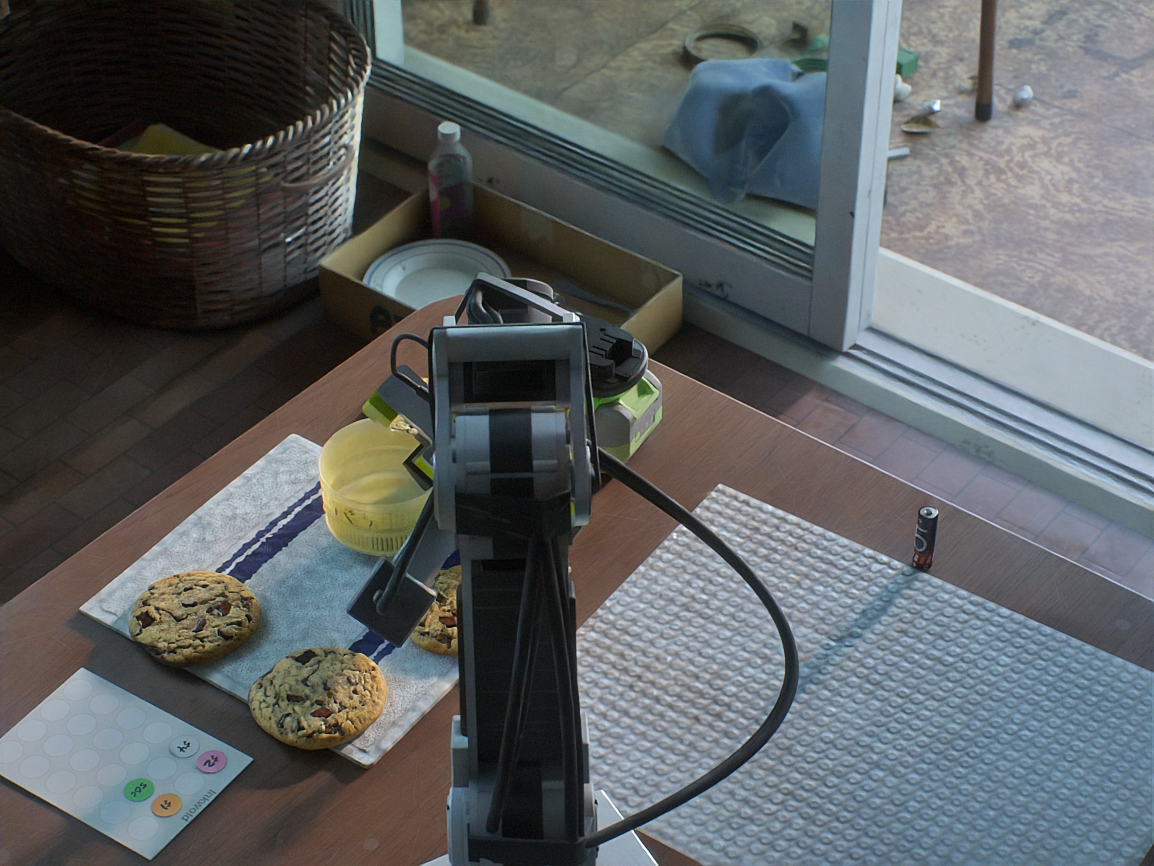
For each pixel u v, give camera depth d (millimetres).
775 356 3045
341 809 1478
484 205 3213
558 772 1256
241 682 1559
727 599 1621
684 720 1529
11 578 2741
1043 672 1565
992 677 1561
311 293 3164
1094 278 3174
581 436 1210
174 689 1560
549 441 1189
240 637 1582
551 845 1229
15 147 3007
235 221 2981
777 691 1553
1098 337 3075
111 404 2986
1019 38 3659
